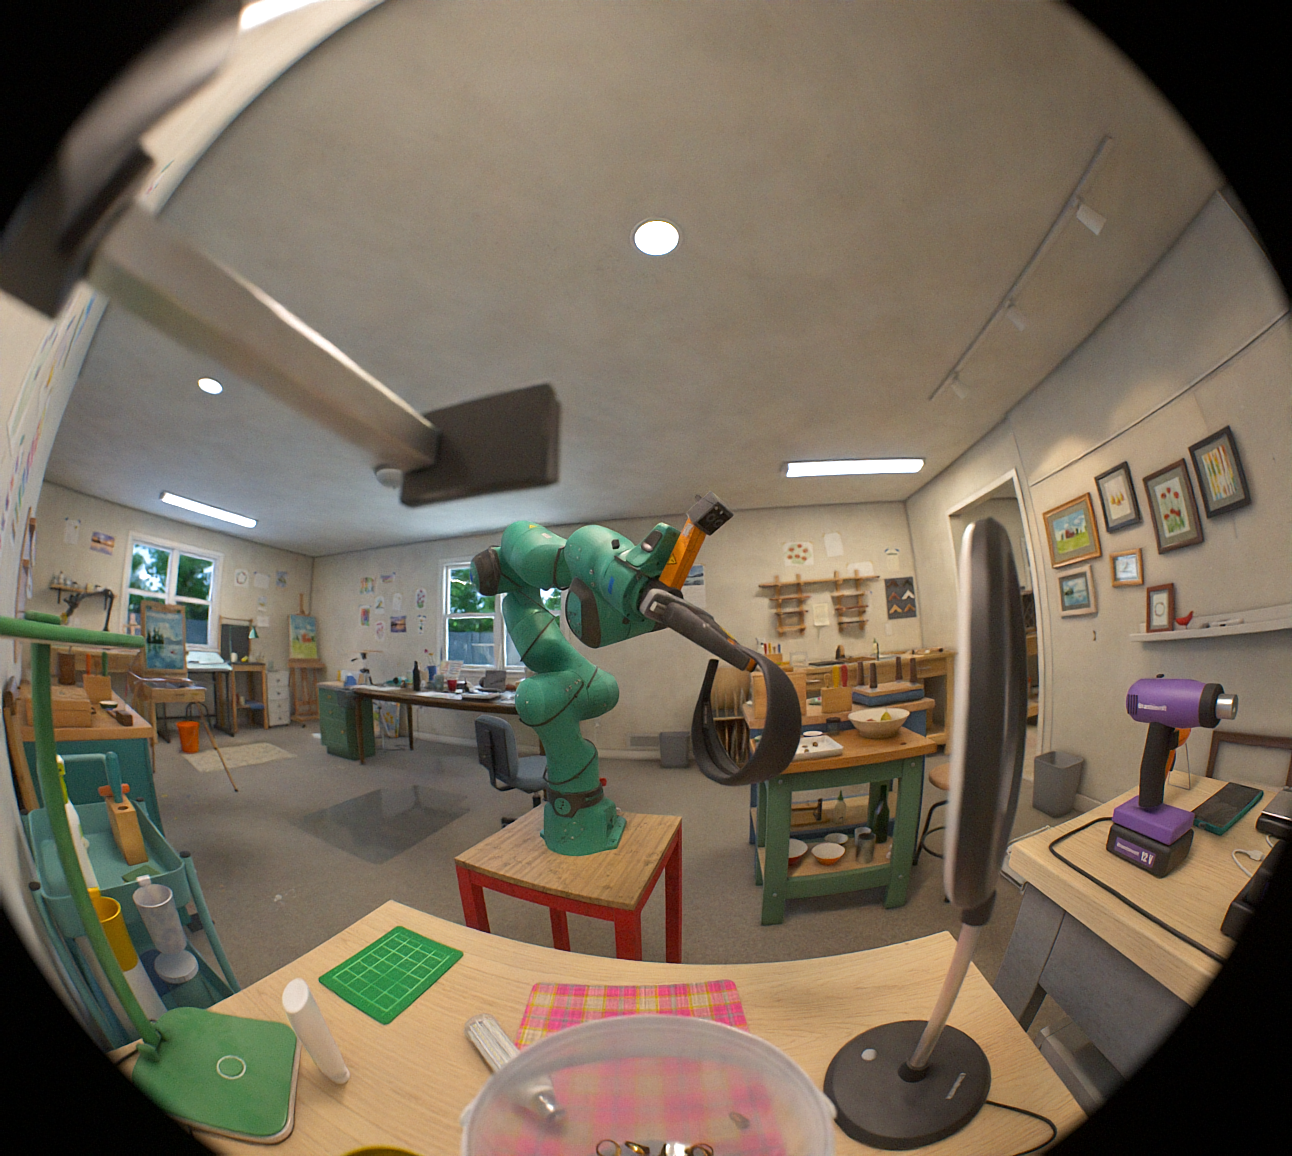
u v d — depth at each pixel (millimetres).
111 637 166
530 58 448
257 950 654
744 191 866
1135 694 219
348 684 3310
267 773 2347
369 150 589
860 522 3763
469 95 518
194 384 1217
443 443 184
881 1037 187
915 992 241
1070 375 1202
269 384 97
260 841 1379
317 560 5164
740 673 3756
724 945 1108
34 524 383
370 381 135
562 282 1251
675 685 3887
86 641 132
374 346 1418
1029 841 301
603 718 3969
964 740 127
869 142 609
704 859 1815
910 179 685
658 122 656
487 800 2663
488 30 351
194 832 1157
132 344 769
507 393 181
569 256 1133
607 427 2369
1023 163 445
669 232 1042
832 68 421
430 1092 150
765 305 1365
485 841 748
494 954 405
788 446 2625
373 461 2503
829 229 959
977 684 130
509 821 2145
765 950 1041
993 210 664
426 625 4551
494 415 180
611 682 877
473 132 631
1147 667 843
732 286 1279
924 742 1197
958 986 143
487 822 2277
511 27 355
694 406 2153
